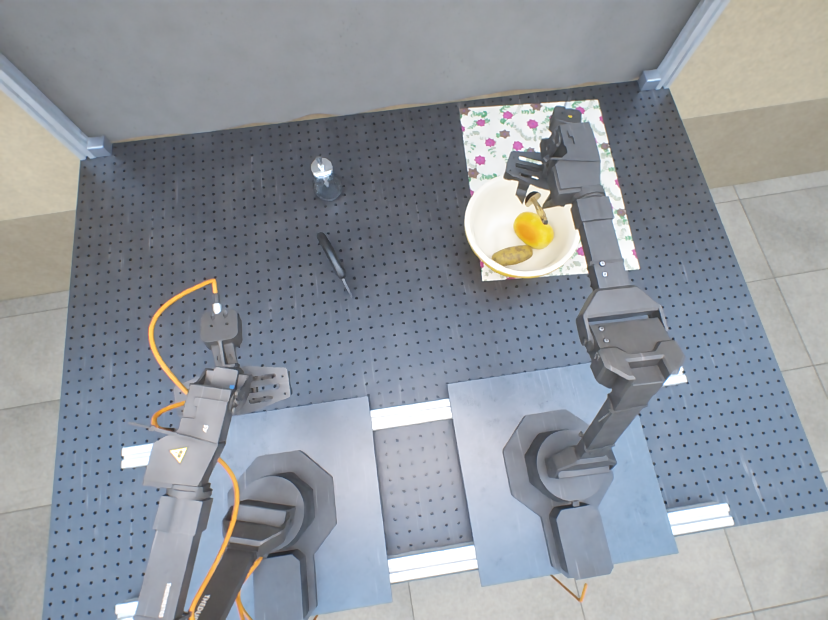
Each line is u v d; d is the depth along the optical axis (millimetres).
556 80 1189
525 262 1039
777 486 917
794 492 913
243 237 1081
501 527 851
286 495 790
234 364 583
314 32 955
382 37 997
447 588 1608
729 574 1623
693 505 893
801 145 1865
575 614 1585
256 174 1133
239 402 518
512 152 755
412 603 1594
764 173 2049
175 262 1061
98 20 864
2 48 887
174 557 461
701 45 1241
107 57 940
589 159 612
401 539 886
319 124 1178
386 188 1122
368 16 943
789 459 932
